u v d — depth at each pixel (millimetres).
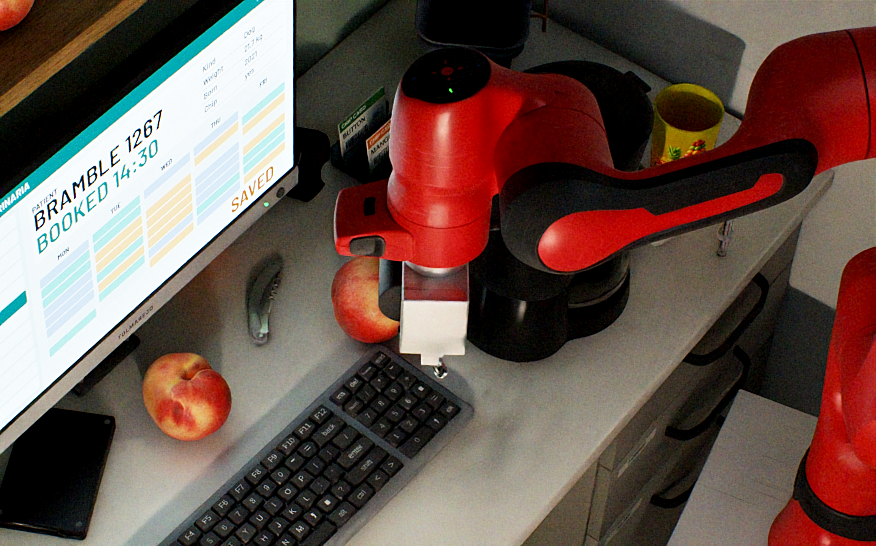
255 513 2166
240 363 2322
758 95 1735
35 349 2063
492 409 2297
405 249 1796
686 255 2455
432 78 1710
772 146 1702
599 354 2353
